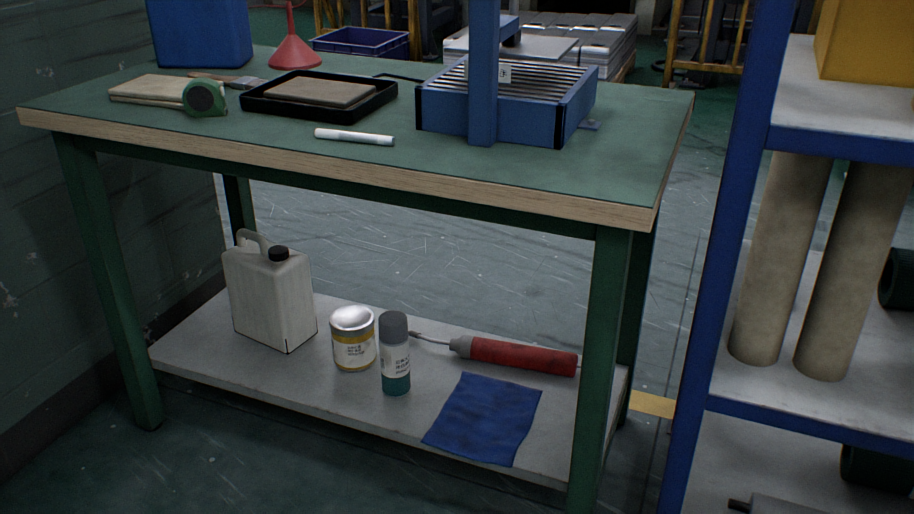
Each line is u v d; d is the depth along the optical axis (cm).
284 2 672.9
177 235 202.5
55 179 161.7
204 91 126.4
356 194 119.2
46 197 160.4
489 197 105.1
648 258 154.5
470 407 156.1
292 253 169.1
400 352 153.2
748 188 91.6
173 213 199.3
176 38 154.0
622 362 169.6
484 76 110.0
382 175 110.6
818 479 148.8
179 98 132.0
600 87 145.2
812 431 104.4
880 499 144.2
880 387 109.2
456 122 119.4
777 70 84.0
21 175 153.6
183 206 202.6
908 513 141.2
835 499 144.2
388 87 135.0
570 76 126.2
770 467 151.7
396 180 110.0
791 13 80.7
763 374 112.0
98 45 165.9
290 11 155.5
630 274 158.0
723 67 409.6
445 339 178.4
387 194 116.8
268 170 124.1
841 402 106.3
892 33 97.9
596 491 133.2
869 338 120.3
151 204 190.9
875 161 84.6
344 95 131.2
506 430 149.9
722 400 107.8
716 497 144.7
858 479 143.9
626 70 444.4
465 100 116.9
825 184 98.9
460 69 130.8
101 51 167.0
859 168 95.7
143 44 178.3
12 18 145.3
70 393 177.1
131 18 173.3
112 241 153.6
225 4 150.2
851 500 144.0
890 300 124.3
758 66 84.5
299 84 137.5
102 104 135.7
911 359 115.3
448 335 179.8
